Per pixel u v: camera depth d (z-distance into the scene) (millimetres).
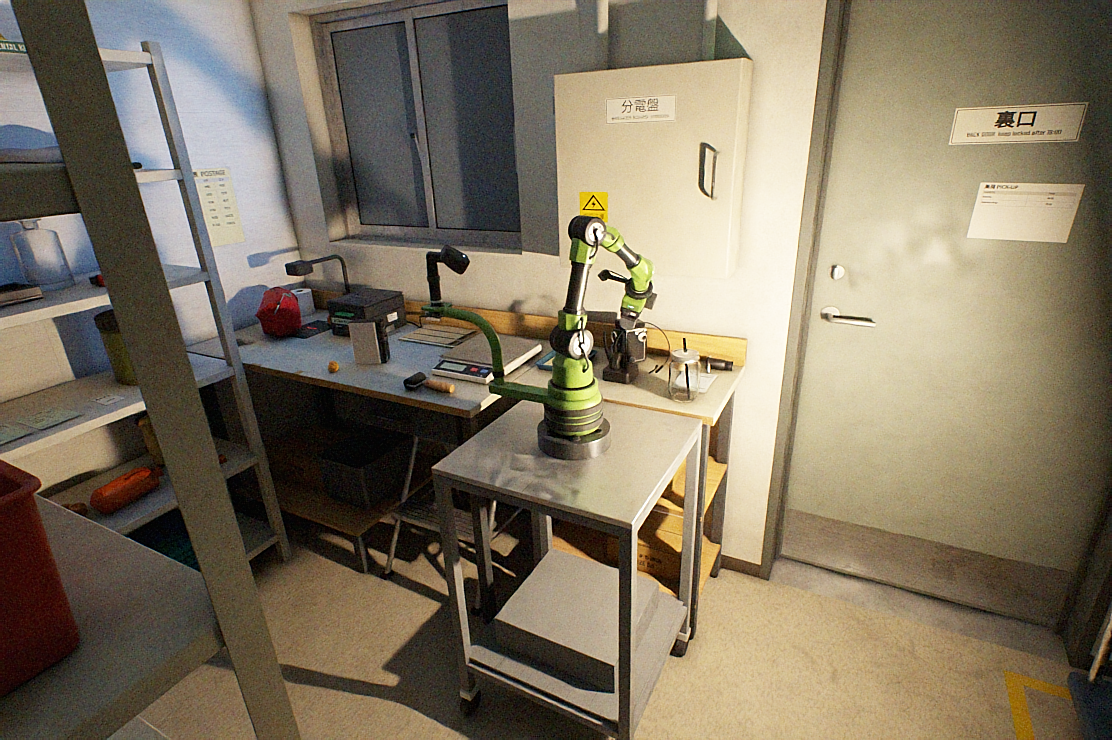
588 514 1208
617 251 1360
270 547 2420
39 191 336
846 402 1920
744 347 1844
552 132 1920
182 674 456
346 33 2316
